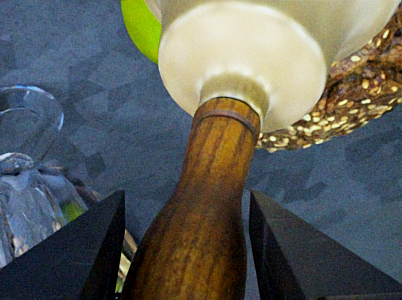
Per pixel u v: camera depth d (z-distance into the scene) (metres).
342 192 0.580
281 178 0.552
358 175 0.573
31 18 0.422
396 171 0.583
